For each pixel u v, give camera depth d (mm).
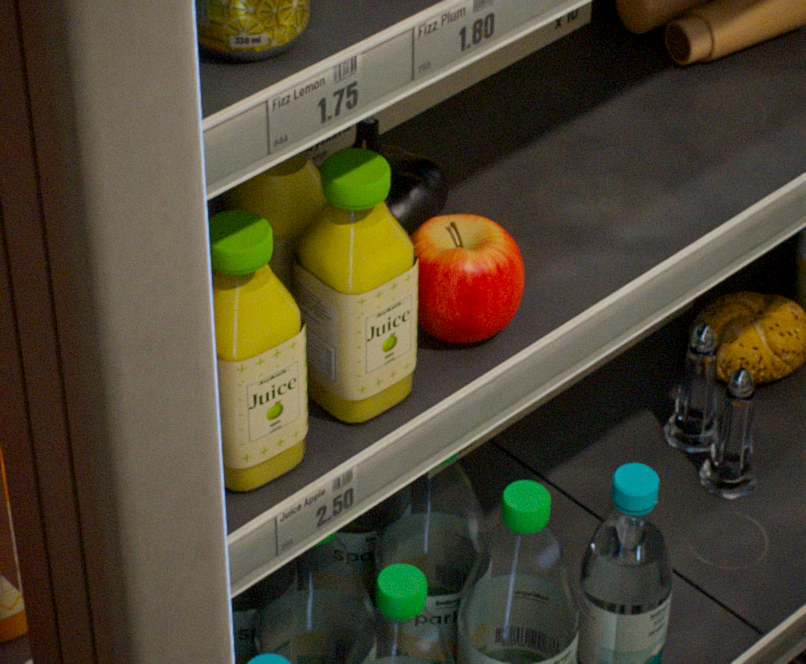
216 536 846
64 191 708
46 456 813
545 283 1411
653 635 1521
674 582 1699
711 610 1677
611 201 1480
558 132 1542
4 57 696
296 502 1252
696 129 1546
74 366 759
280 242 1277
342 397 1289
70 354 758
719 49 1594
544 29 1618
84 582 838
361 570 1539
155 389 776
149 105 704
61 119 689
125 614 833
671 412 1851
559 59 1614
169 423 791
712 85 1589
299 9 1086
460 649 1459
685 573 1707
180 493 815
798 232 2046
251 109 1066
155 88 703
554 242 1444
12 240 752
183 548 833
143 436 784
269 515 1241
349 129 1511
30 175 719
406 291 1263
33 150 708
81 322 742
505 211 1470
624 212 1470
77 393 767
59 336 758
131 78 693
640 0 1615
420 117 1555
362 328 1254
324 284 1244
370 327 1257
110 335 746
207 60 1095
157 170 722
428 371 1344
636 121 1553
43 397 791
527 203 1477
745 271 2000
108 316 741
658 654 1543
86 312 738
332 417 1311
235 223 1183
